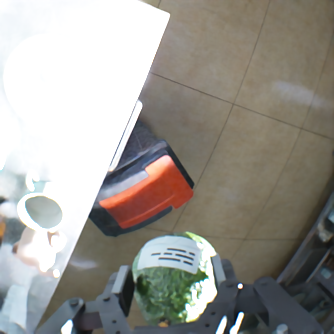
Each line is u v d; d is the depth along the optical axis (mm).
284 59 1533
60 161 496
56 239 500
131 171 913
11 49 474
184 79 1425
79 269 1371
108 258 1400
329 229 1424
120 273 143
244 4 1469
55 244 429
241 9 1467
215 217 1507
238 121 1494
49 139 491
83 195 507
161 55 1399
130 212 893
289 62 1541
